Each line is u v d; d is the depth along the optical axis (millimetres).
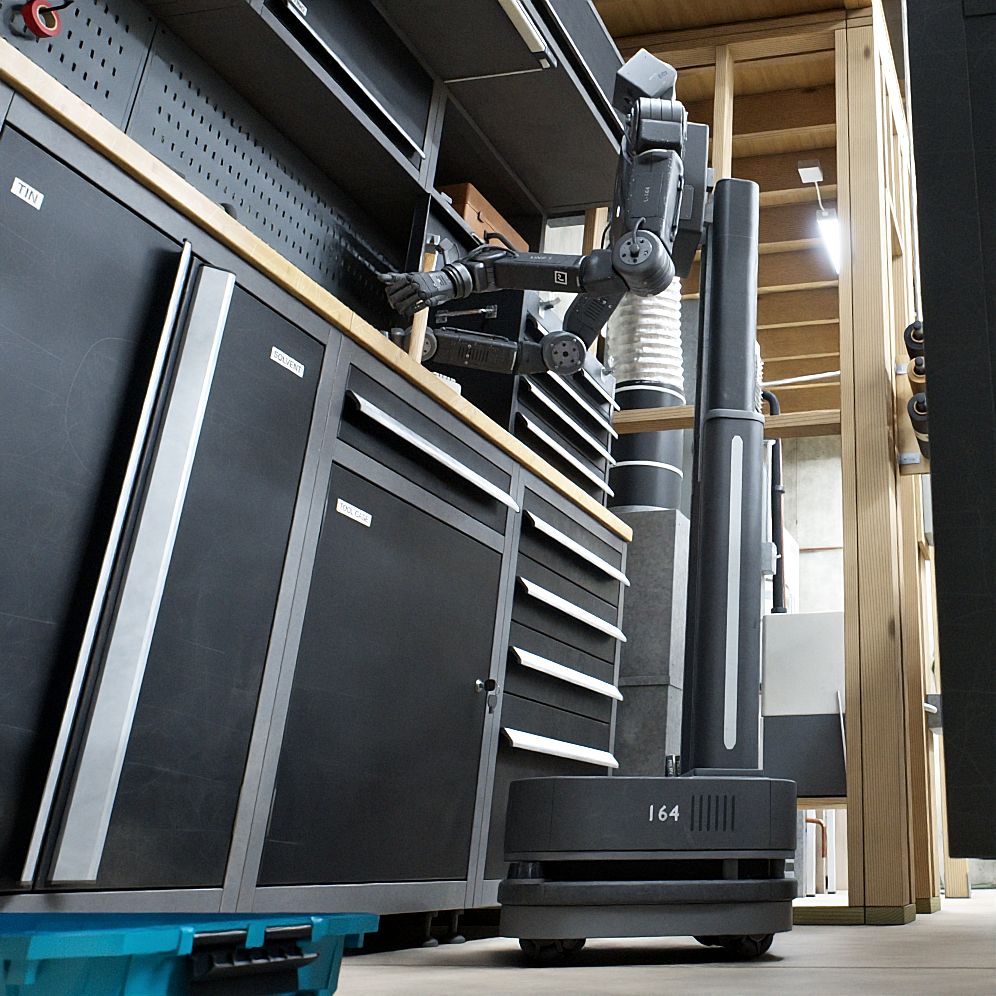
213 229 1532
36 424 1245
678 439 3757
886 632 2830
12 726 1184
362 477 1851
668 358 3810
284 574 1631
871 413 3077
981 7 1004
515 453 2377
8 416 1211
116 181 1385
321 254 2668
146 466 1394
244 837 1505
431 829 1959
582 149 3204
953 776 748
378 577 1866
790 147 4643
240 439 1566
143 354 1406
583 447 2860
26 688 1204
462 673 2109
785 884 1693
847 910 2590
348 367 1831
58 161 1305
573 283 2002
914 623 3431
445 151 3183
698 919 1620
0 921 881
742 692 1865
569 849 1615
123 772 1320
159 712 1381
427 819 1949
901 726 2805
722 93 3619
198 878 1421
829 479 7360
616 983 1352
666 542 3419
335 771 1711
